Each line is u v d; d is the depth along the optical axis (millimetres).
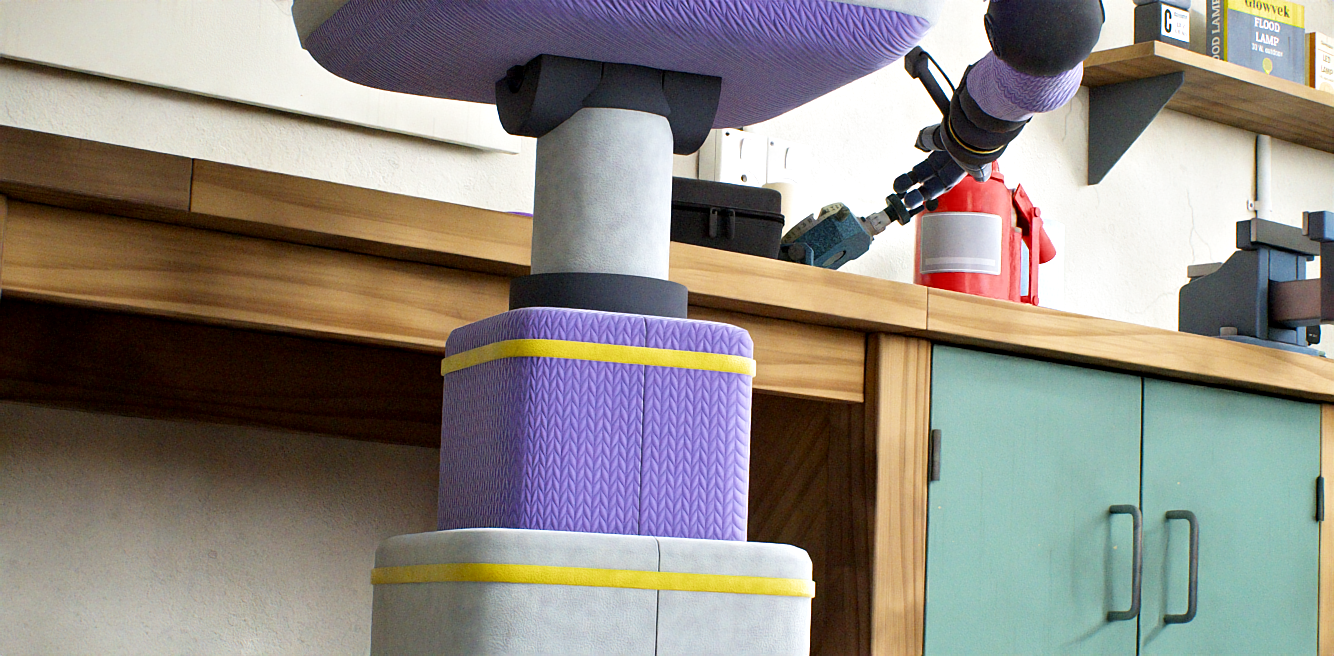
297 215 2030
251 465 2743
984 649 2570
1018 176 3577
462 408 1870
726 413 1833
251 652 2727
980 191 2678
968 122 2401
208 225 2027
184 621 2676
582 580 1734
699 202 2413
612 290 1841
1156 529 2759
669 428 1813
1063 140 3646
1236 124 3888
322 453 2803
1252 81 3616
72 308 2563
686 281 2291
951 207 2677
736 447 1835
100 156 1919
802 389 2458
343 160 2847
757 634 1782
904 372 2522
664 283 1862
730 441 1832
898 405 2513
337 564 2805
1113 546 2710
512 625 1718
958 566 2553
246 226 2026
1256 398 2891
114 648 2621
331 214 2051
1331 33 4101
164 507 2671
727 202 2426
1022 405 2631
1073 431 2681
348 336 2137
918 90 3457
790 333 2453
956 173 2544
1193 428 2813
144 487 2657
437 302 2187
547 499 1775
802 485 2638
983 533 2580
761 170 3199
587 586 1737
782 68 1875
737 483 1833
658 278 1881
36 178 1883
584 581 1734
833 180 3341
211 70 2704
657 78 1885
